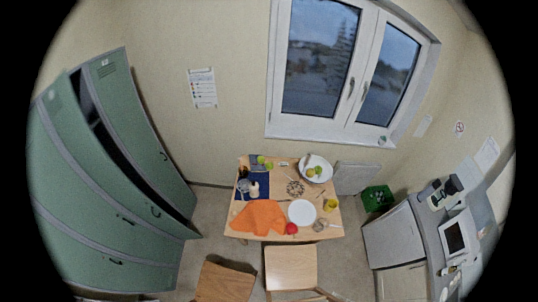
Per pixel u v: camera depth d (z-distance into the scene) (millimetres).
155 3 352
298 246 939
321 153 1252
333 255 1202
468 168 395
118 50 339
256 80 815
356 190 1564
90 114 335
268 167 1102
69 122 138
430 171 906
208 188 1766
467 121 399
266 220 817
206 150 1284
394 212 899
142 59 622
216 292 624
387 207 1541
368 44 651
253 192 901
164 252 819
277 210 887
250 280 729
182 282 860
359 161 1267
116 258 331
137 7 315
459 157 520
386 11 416
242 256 1194
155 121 1035
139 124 674
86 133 210
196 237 1163
